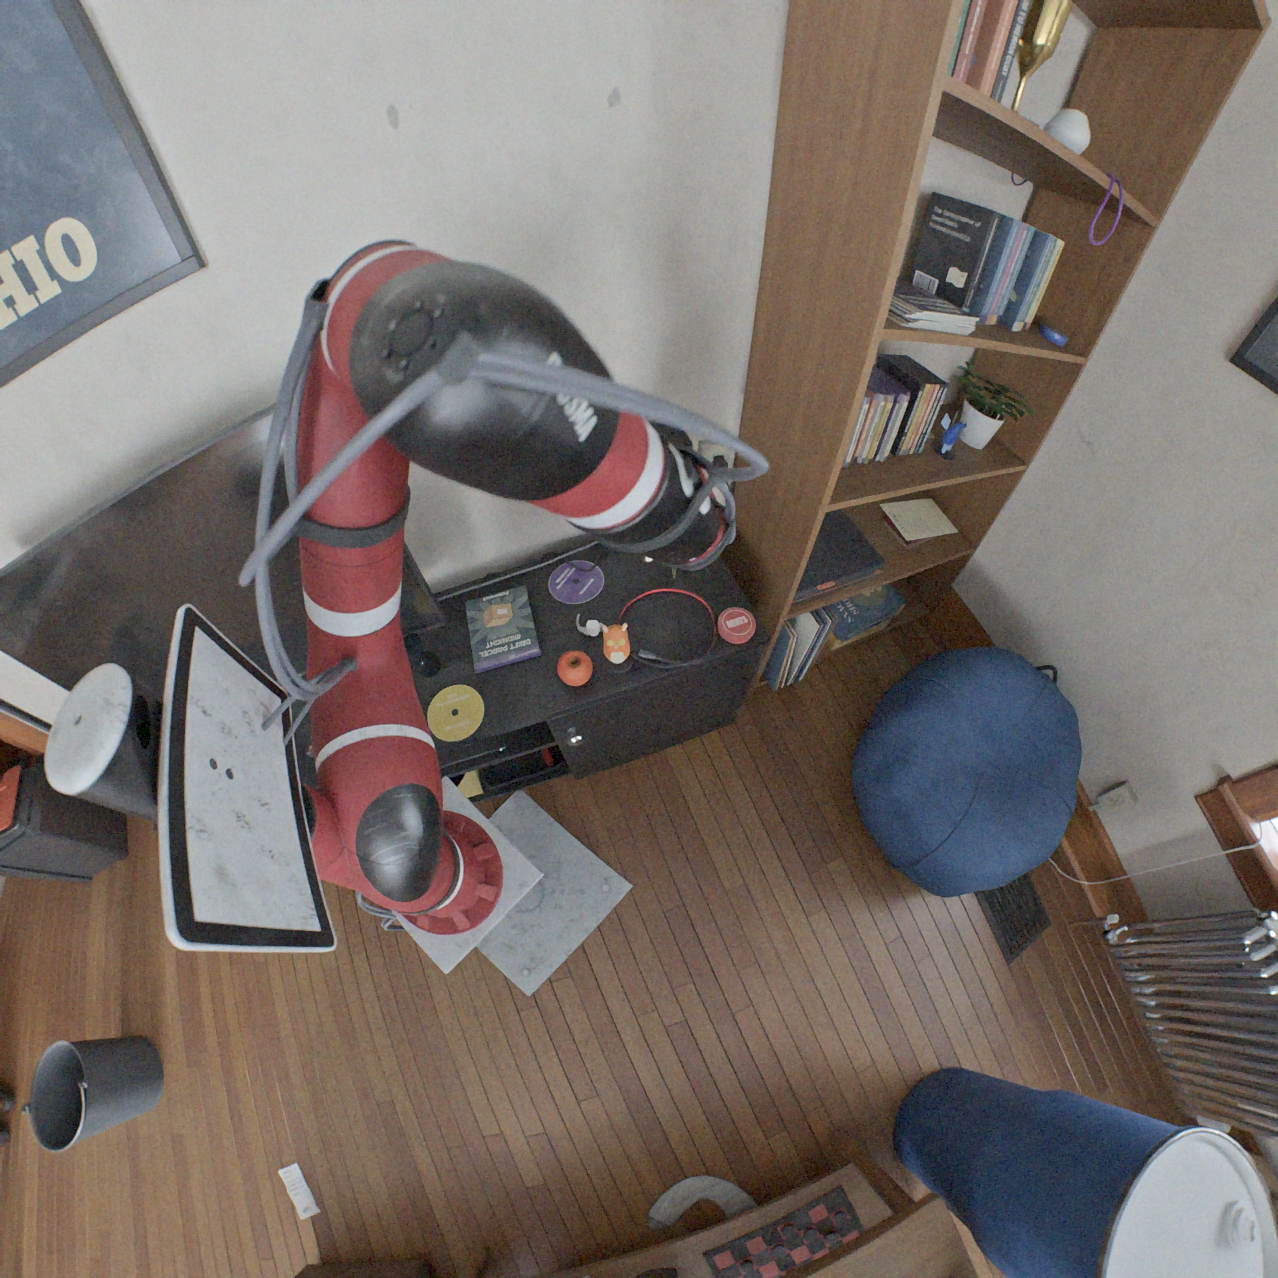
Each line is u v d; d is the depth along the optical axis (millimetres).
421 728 440
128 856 965
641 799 1252
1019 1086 530
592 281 620
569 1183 637
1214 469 493
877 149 330
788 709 1400
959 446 955
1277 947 333
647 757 1320
